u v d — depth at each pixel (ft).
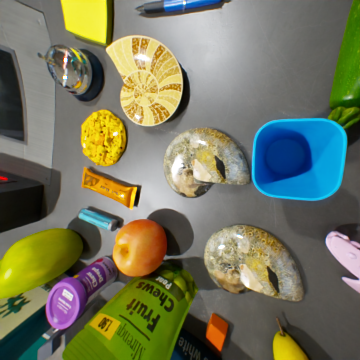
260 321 0.913
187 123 0.940
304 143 0.714
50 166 1.350
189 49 0.898
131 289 0.867
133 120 0.954
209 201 0.942
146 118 0.938
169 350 0.729
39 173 1.398
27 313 1.155
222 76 0.856
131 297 0.826
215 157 0.825
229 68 0.841
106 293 1.276
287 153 0.783
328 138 0.521
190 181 0.917
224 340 0.992
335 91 0.649
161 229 0.964
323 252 0.785
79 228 1.309
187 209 0.991
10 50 1.302
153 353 0.699
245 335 0.948
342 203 0.744
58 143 1.295
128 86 0.929
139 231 0.884
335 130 0.470
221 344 0.936
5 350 1.120
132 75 0.915
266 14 0.773
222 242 0.880
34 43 1.239
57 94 1.245
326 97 0.726
